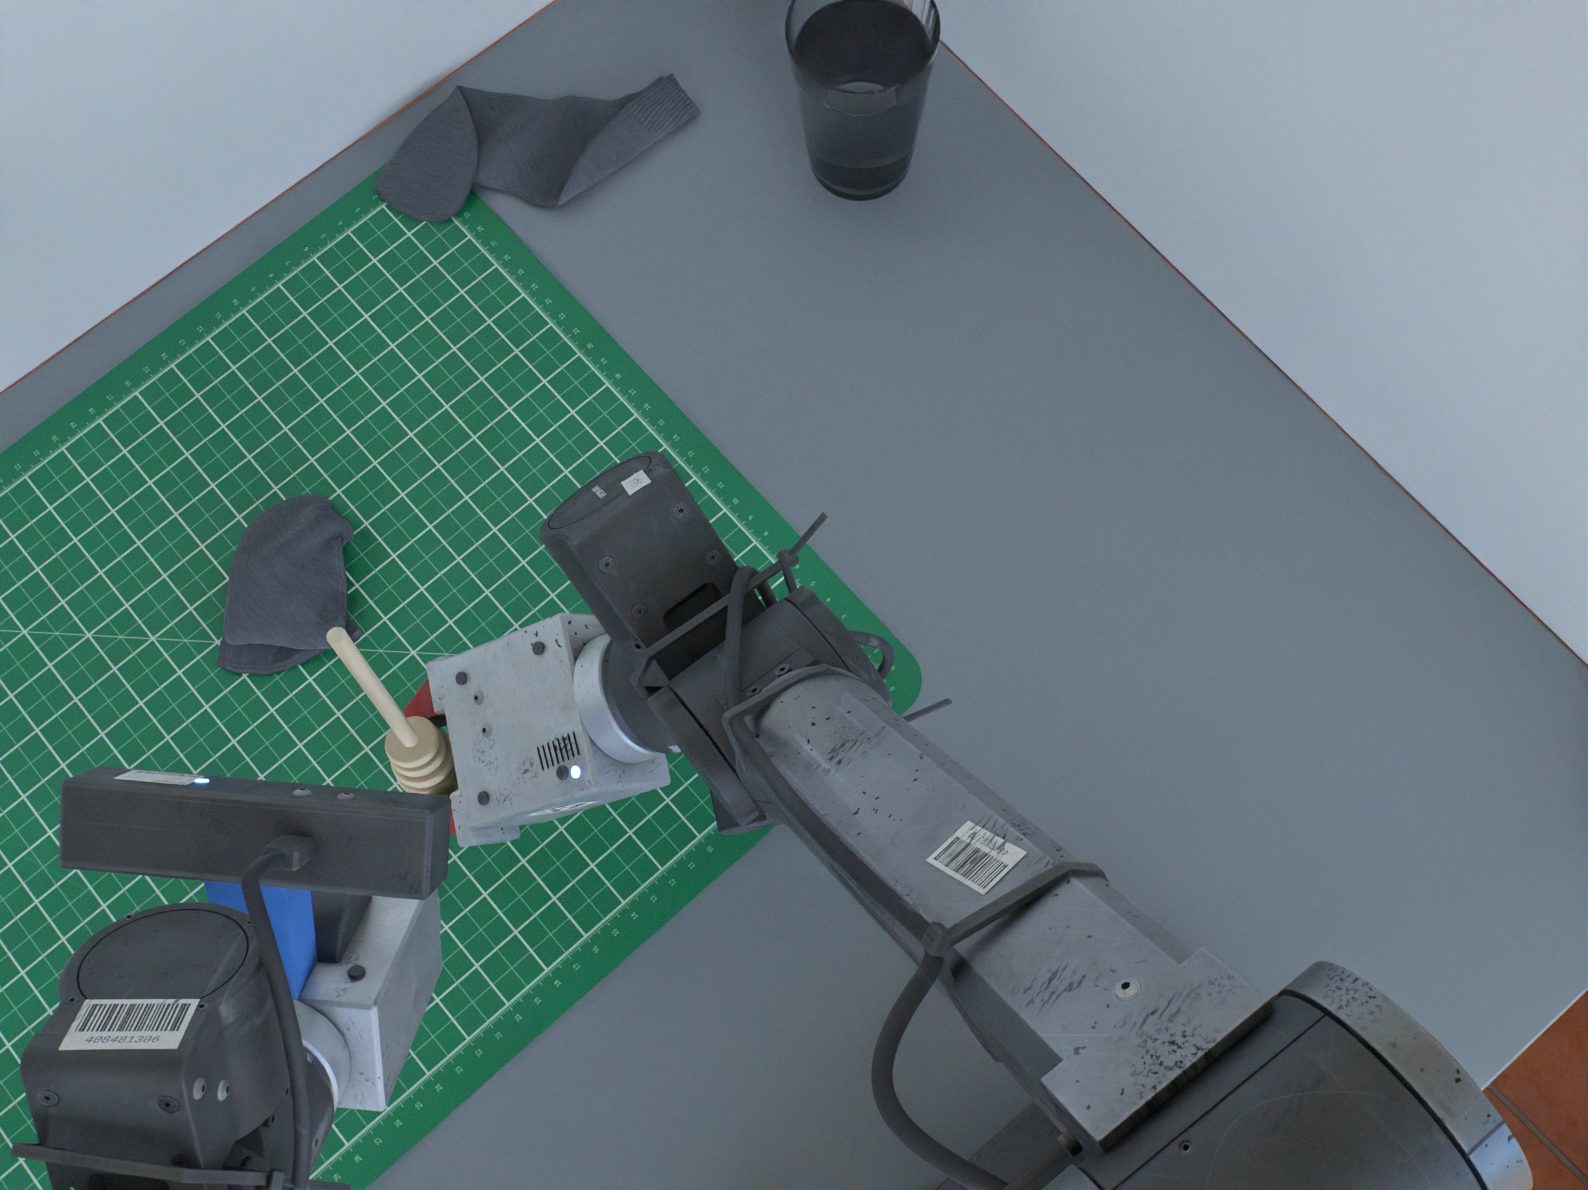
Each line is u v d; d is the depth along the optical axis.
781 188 0.919
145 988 0.455
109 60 0.771
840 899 0.799
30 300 0.859
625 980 0.791
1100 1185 0.324
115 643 0.850
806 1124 0.768
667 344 0.893
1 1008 0.795
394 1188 0.766
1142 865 0.799
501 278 0.906
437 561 0.857
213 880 0.514
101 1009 0.447
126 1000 0.450
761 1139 0.767
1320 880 0.794
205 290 0.913
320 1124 0.522
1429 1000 0.775
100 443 0.885
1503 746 0.810
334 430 0.882
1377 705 0.818
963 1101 0.769
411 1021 0.593
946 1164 0.361
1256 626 0.833
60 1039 0.436
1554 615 0.815
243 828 0.511
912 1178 0.759
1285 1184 0.308
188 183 0.872
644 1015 0.786
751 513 0.859
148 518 0.870
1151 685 0.826
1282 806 0.805
